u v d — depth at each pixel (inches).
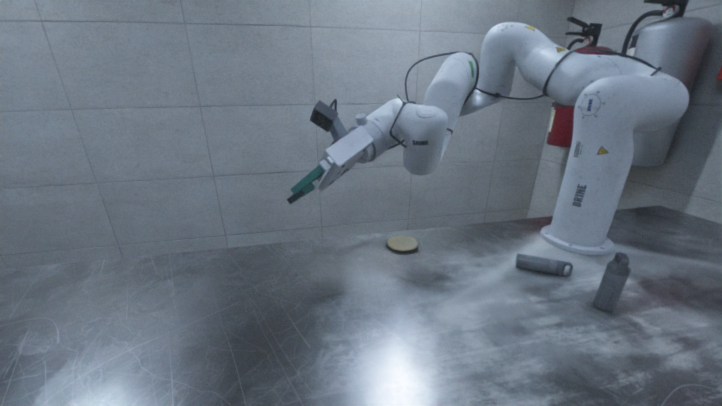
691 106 35.91
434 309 16.04
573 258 20.95
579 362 12.64
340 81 47.06
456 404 10.99
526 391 11.43
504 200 62.16
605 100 18.29
